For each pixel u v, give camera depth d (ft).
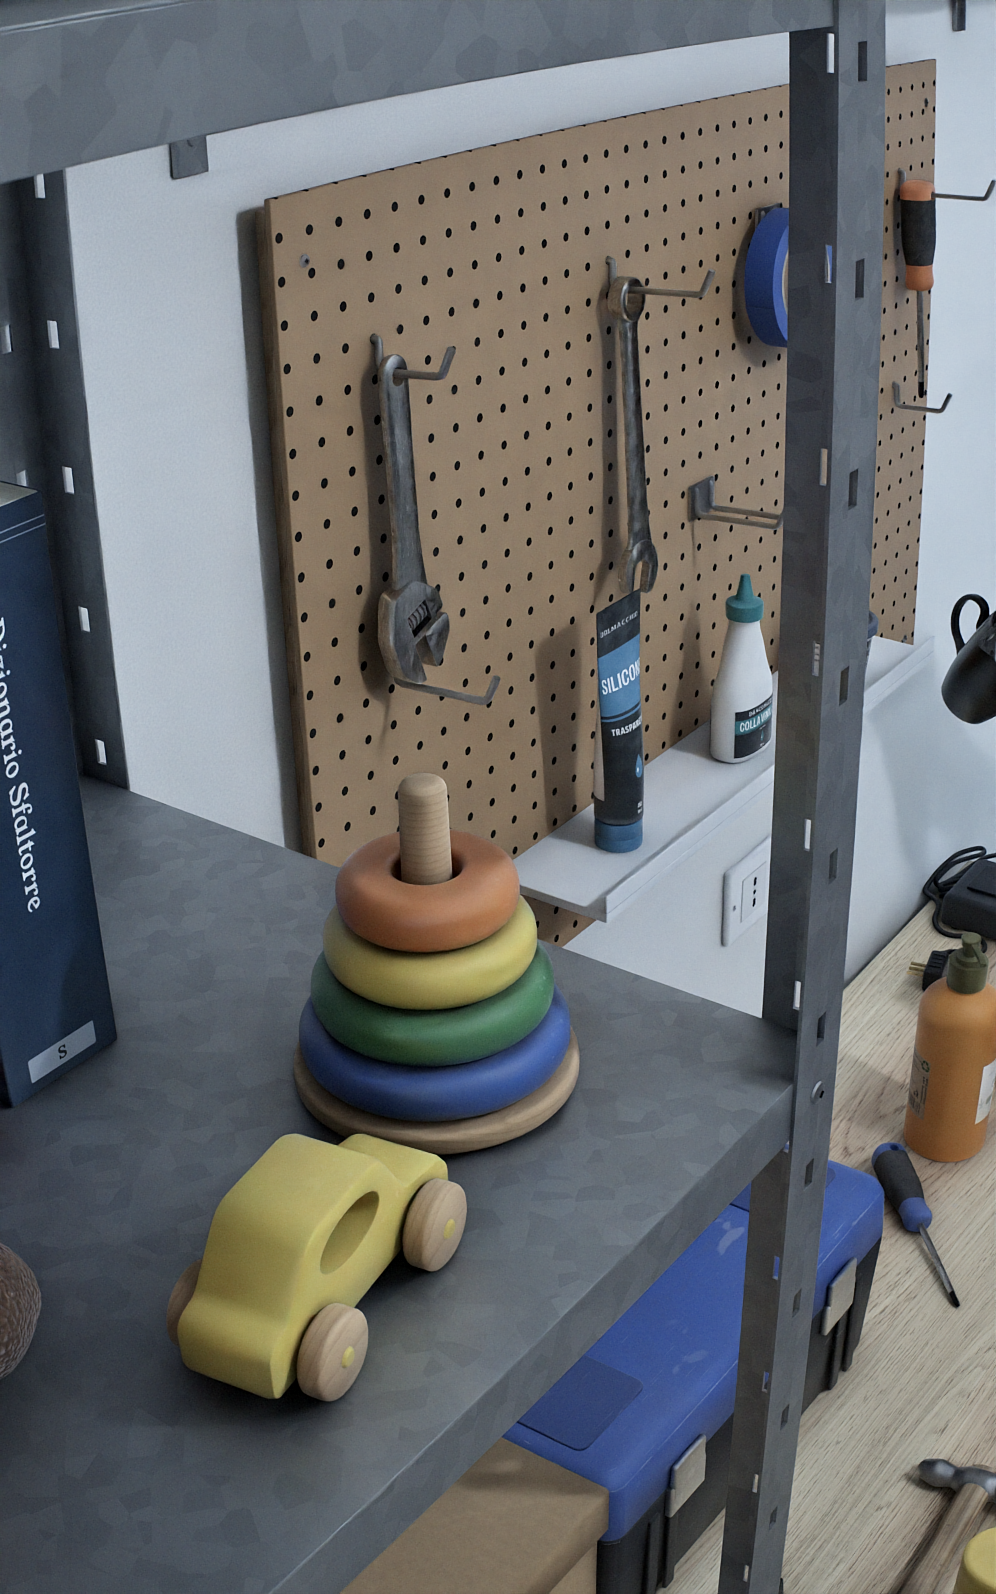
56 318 2.964
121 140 1.178
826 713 2.273
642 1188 2.337
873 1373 4.991
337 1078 2.406
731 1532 3.153
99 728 3.305
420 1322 2.136
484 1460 3.020
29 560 2.294
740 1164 2.442
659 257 4.442
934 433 6.224
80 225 3.096
